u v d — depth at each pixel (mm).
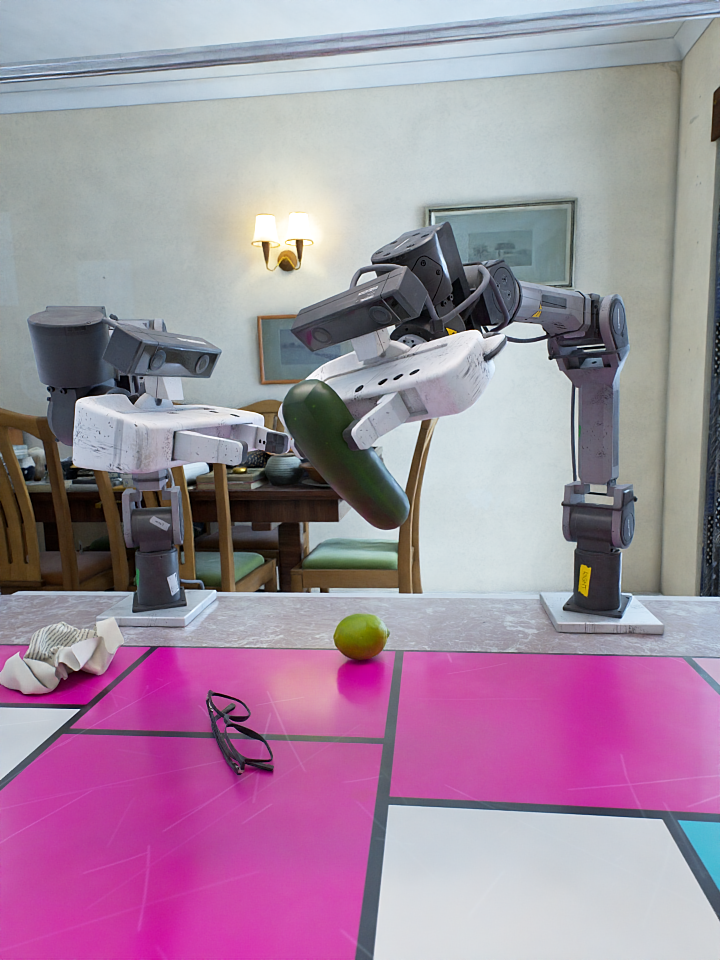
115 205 3015
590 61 2723
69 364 506
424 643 831
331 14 2407
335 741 594
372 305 470
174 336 527
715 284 2436
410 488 2144
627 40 2647
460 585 3094
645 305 2841
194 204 2978
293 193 2927
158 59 942
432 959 362
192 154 2949
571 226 2799
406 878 423
